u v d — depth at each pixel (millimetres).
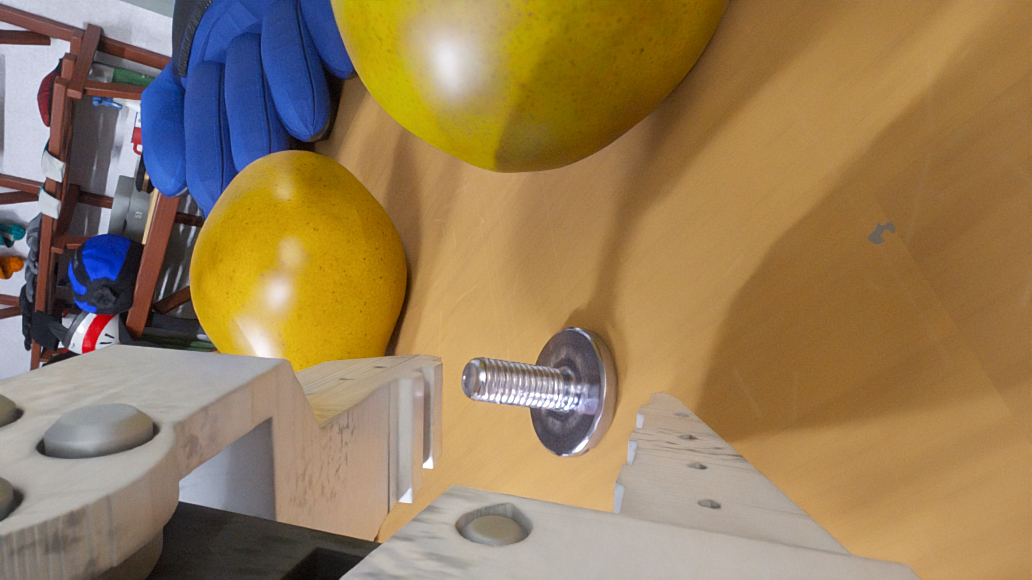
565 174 151
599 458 124
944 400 76
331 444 73
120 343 2522
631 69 95
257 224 183
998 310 73
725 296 105
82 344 2387
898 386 80
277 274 180
